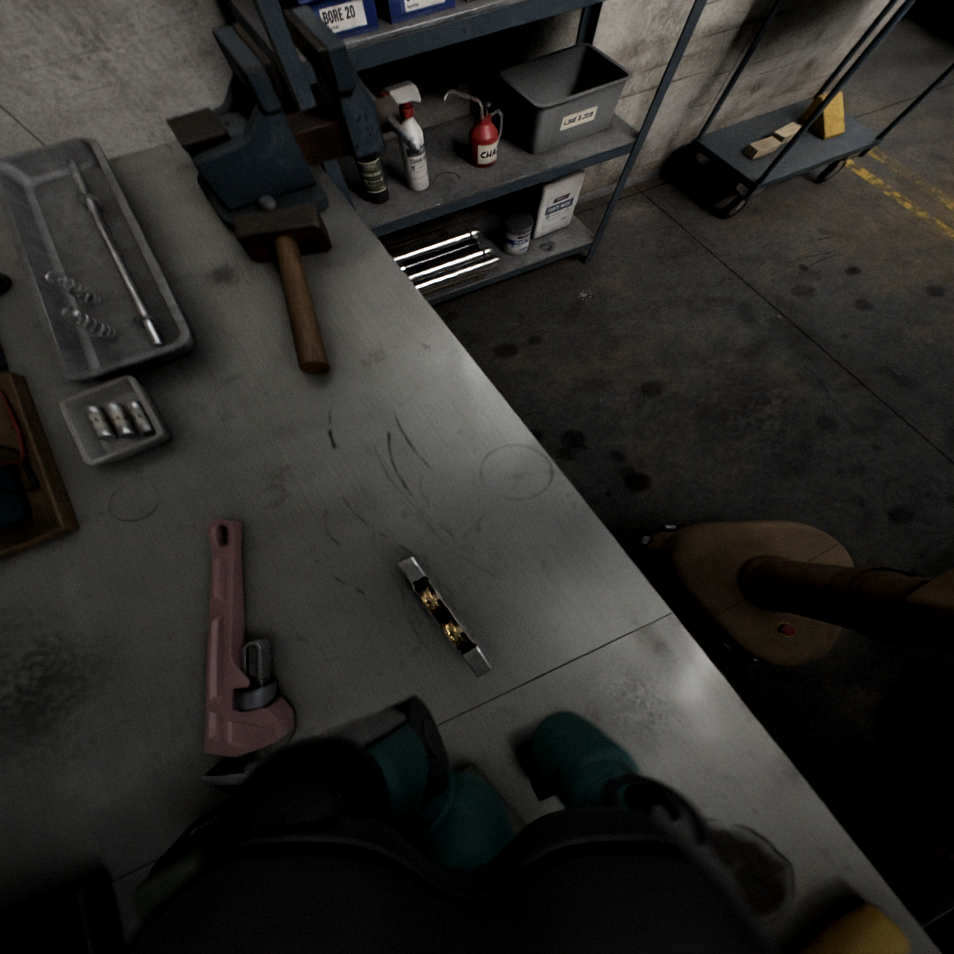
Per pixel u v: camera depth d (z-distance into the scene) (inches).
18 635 12.14
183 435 14.21
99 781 10.87
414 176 37.42
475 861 2.70
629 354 54.72
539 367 54.37
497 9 25.62
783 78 56.38
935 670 39.68
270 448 13.97
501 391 53.30
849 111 69.73
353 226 17.28
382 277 16.33
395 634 11.91
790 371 53.31
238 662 11.15
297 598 12.31
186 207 17.88
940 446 49.43
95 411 13.92
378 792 2.07
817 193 63.62
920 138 67.15
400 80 37.28
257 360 15.16
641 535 44.39
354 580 12.45
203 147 14.69
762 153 55.25
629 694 11.27
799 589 29.10
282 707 10.85
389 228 38.89
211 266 16.73
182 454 13.97
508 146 40.96
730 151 56.29
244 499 13.38
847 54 54.23
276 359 15.16
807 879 9.87
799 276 58.38
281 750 2.16
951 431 50.04
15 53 26.61
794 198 63.38
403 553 12.69
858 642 42.52
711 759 10.72
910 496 47.49
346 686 11.49
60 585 12.60
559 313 57.20
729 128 57.84
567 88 41.45
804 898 9.76
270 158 15.49
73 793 10.80
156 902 8.28
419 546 12.75
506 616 12.01
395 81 37.20
